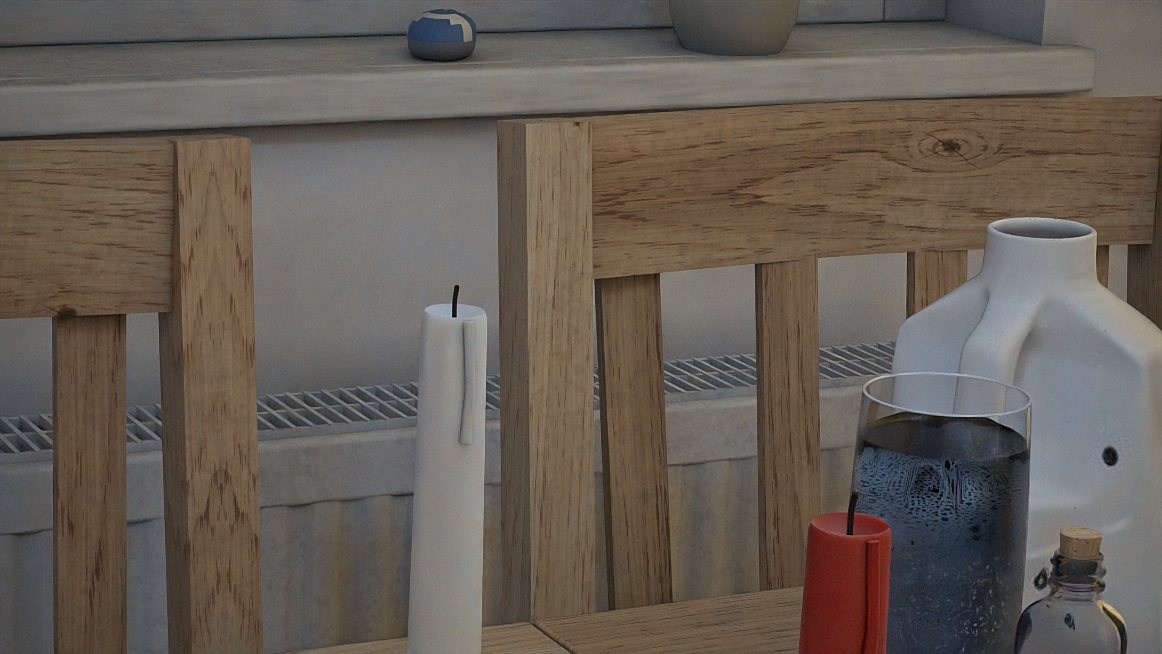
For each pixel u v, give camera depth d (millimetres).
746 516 1865
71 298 1279
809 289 1465
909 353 1188
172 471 1314
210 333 1293
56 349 1290
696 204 1419
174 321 1296
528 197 1362
